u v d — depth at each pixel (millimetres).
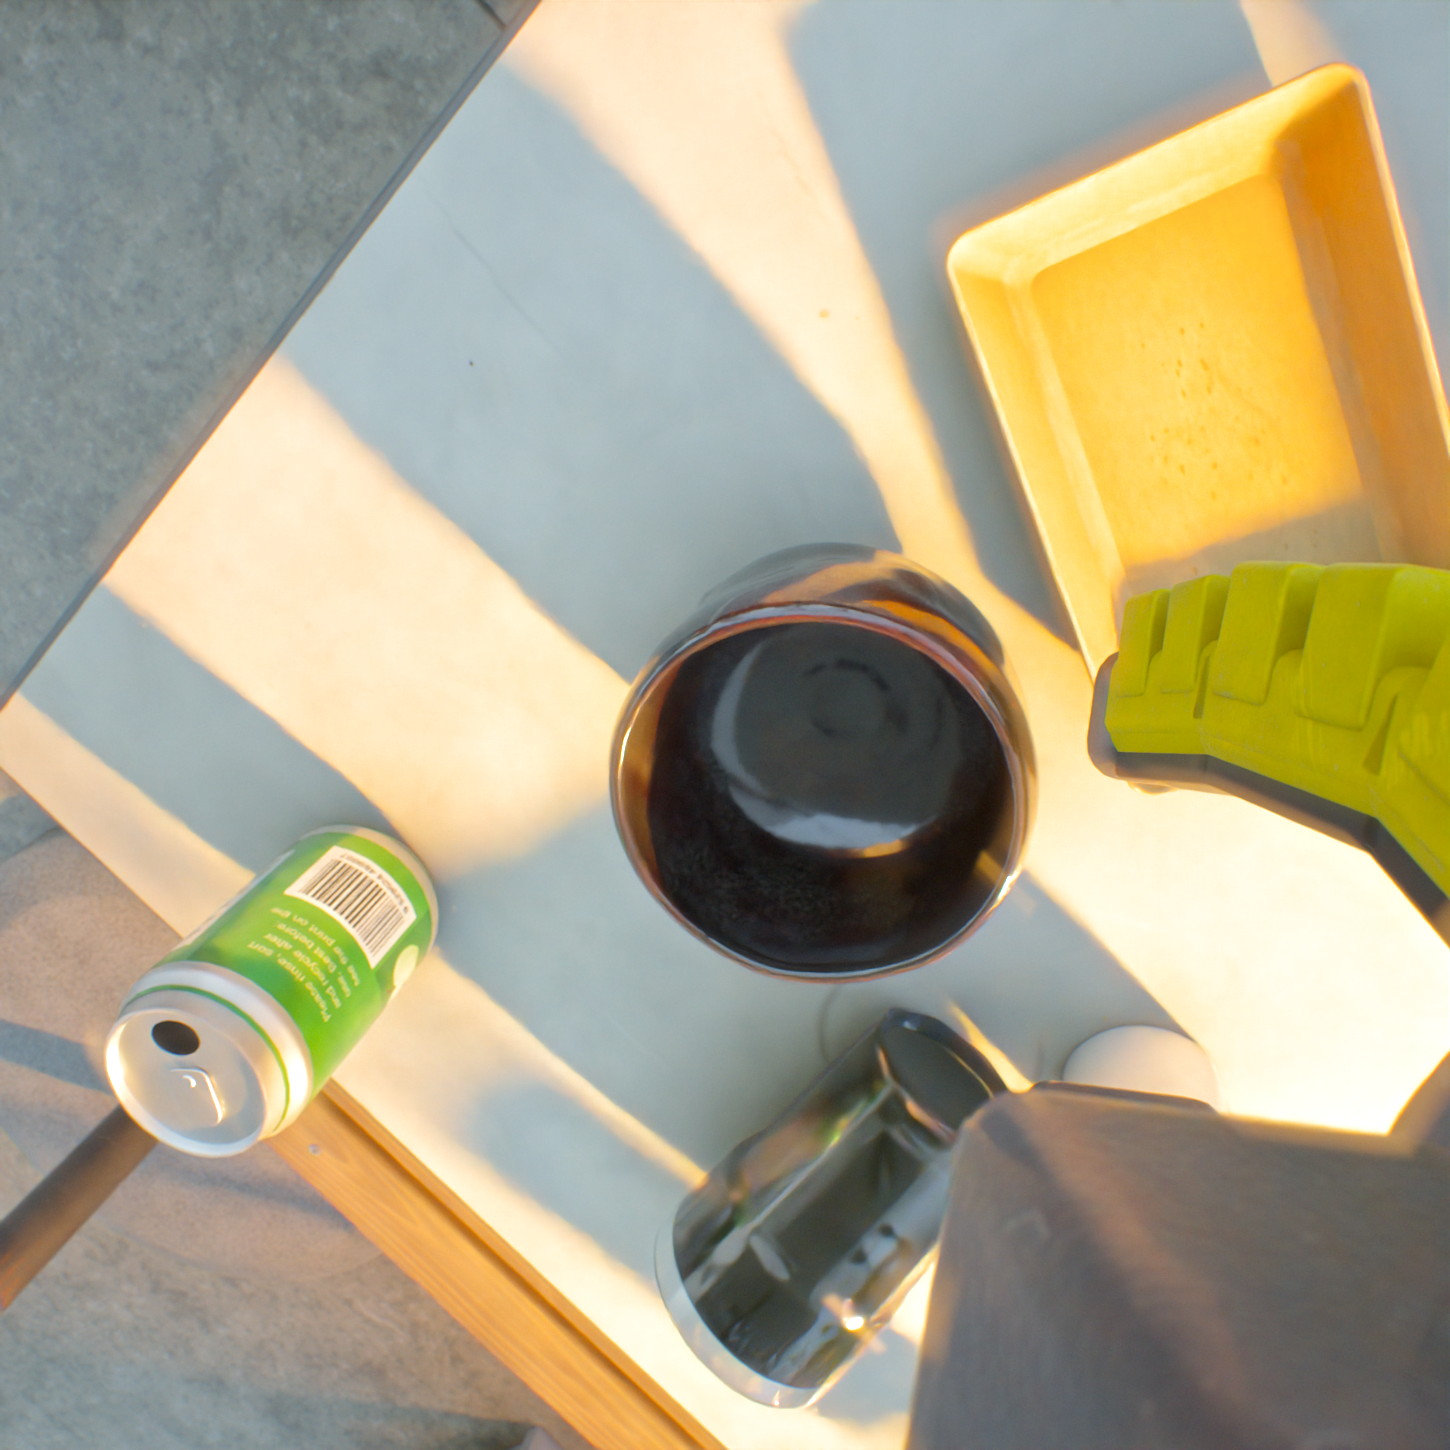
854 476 380
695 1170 504
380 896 434
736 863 389
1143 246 336
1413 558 347
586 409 390
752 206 356
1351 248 314
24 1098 1511
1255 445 349
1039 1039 443
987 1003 442
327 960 399
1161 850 405
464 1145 527
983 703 309
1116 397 352
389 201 378
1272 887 402
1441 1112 55
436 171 372
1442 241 322
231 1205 1504
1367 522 350
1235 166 322
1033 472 342
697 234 362
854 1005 455
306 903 411
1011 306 345
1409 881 79
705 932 354
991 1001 442
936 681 379
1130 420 354
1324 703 88
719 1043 476
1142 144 329
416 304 389
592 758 439
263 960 383
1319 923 403
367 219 383
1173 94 323
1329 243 322
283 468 421
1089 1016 435
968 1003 444
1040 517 341
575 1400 1003
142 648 463
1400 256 299
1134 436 355
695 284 368
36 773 499
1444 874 75
